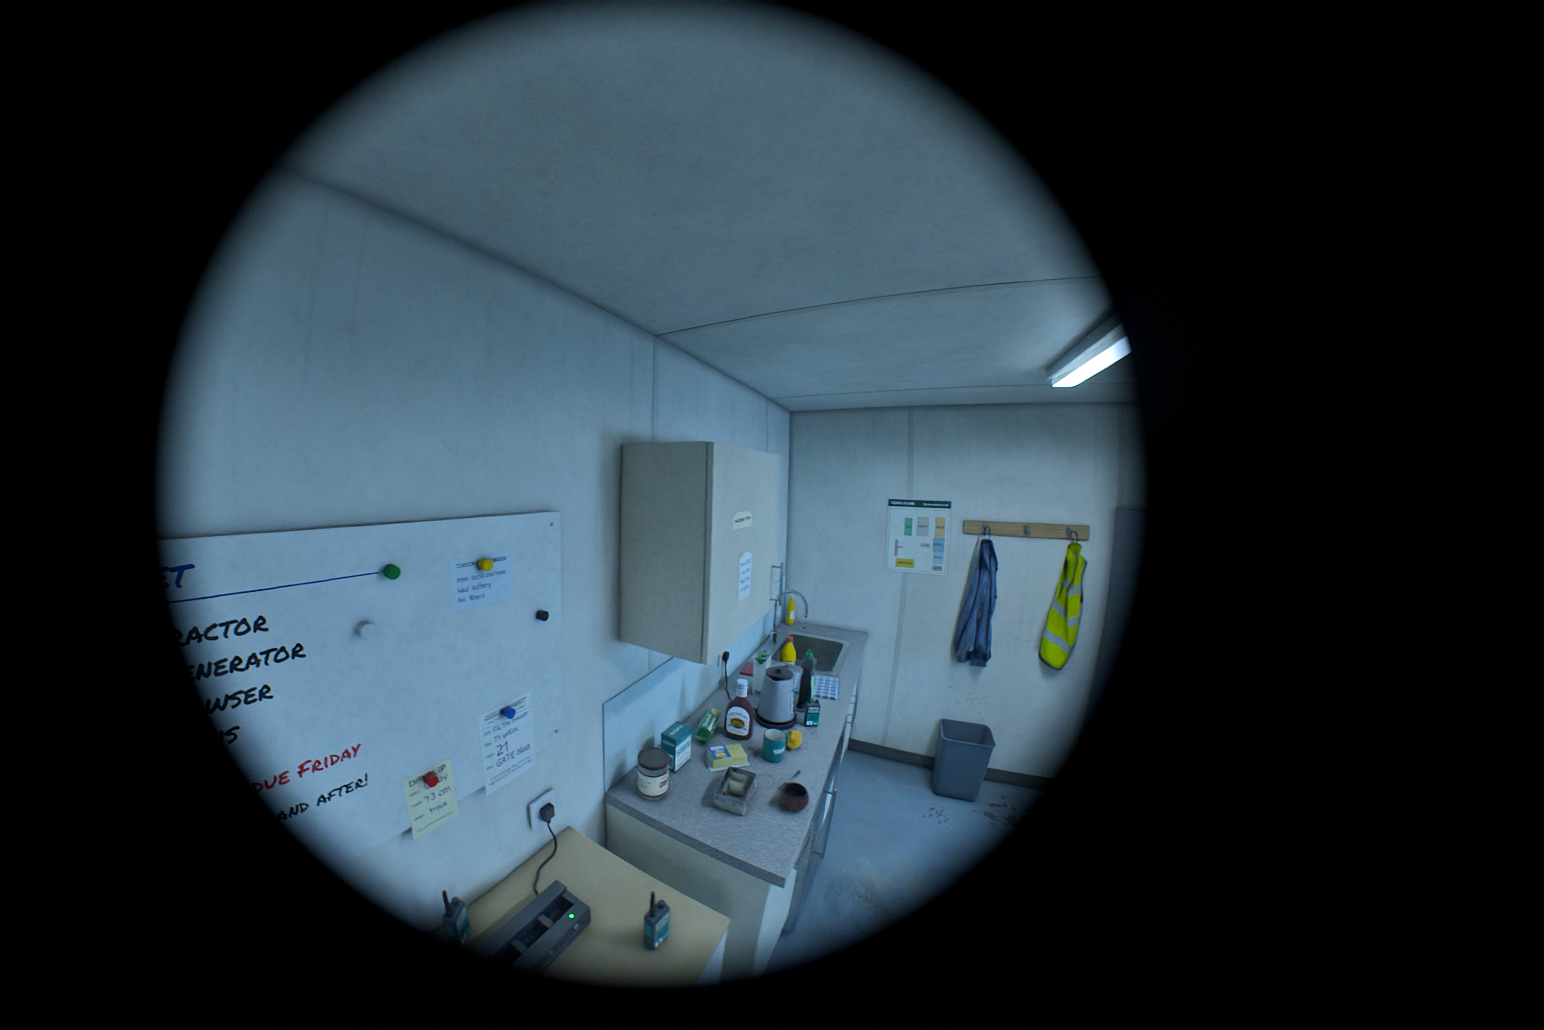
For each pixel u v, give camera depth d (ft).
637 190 1.974
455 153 1.615
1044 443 6.253
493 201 2.017
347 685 1.841
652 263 2.781
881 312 3.373
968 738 6.750
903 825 5.881
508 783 2.814
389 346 2.091
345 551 1.867
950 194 1.731
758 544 4.434
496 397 2.734
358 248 1.878
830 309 3.422
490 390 2.690
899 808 6.308
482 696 2.565
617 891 2.661
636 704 4.241
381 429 2.087
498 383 2.742
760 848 3.053
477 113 1.393
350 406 1.936
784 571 9.153
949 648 7.222
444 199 1.953
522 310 2.875
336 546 1.829
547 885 2.673
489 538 2.628
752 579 4.316
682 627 3.565
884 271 2.649
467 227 2.248
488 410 2.685
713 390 5.647
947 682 7.208
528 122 1.473
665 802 3.681
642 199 2.052
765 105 1.371
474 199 1.983
